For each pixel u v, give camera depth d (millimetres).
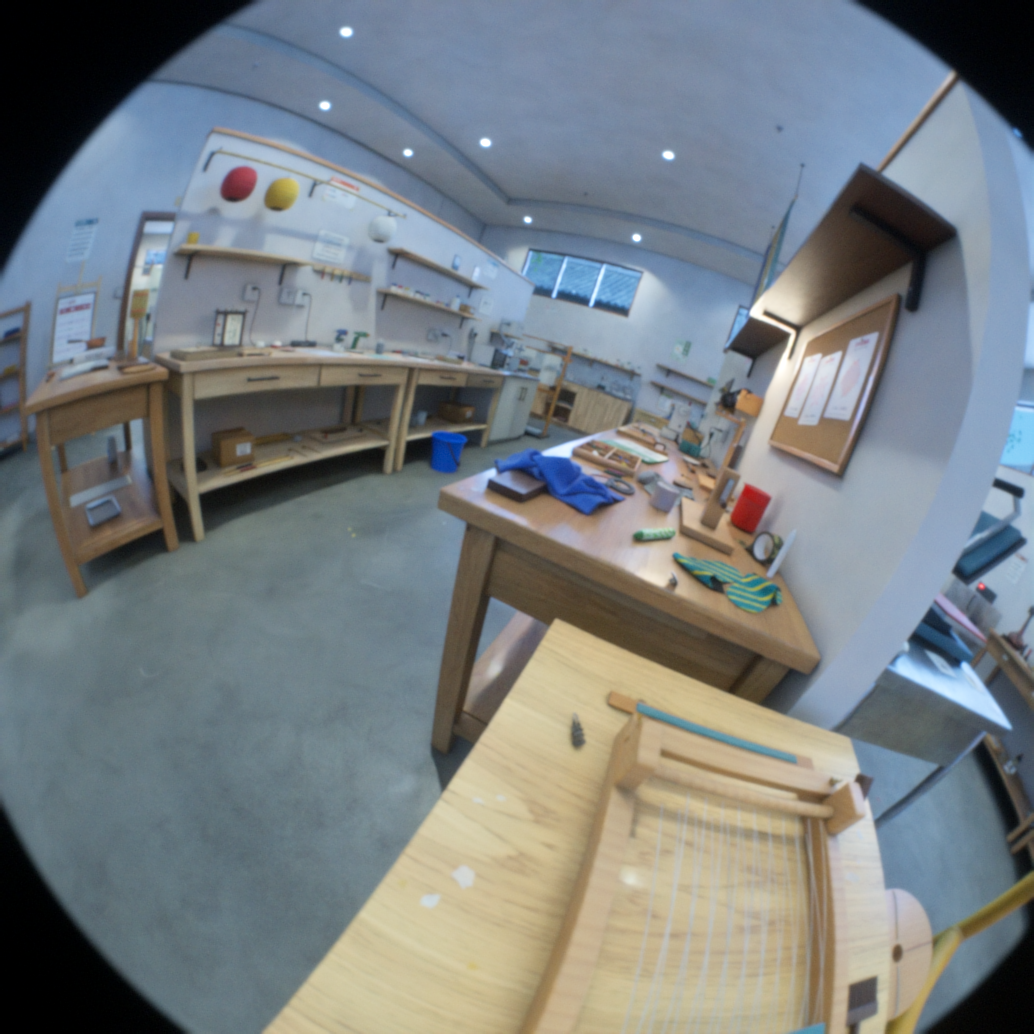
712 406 3557
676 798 258
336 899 421
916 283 308
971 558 428
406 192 3706
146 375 630
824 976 76
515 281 3545
